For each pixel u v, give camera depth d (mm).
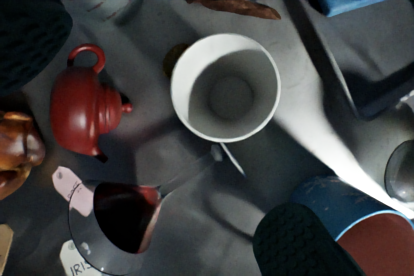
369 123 269
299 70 269
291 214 74
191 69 173
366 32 283
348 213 147
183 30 262
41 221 216
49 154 227
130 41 255
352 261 53
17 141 189
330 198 183
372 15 287
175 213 235
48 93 236
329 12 260
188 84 177
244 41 158
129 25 257
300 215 72
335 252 54
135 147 241
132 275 218
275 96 153
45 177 223
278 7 277
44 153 218
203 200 240
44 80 237
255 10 256
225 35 154
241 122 209
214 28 266
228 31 267
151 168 239
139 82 250
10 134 185
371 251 181
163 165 241
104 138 238
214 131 164
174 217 234
